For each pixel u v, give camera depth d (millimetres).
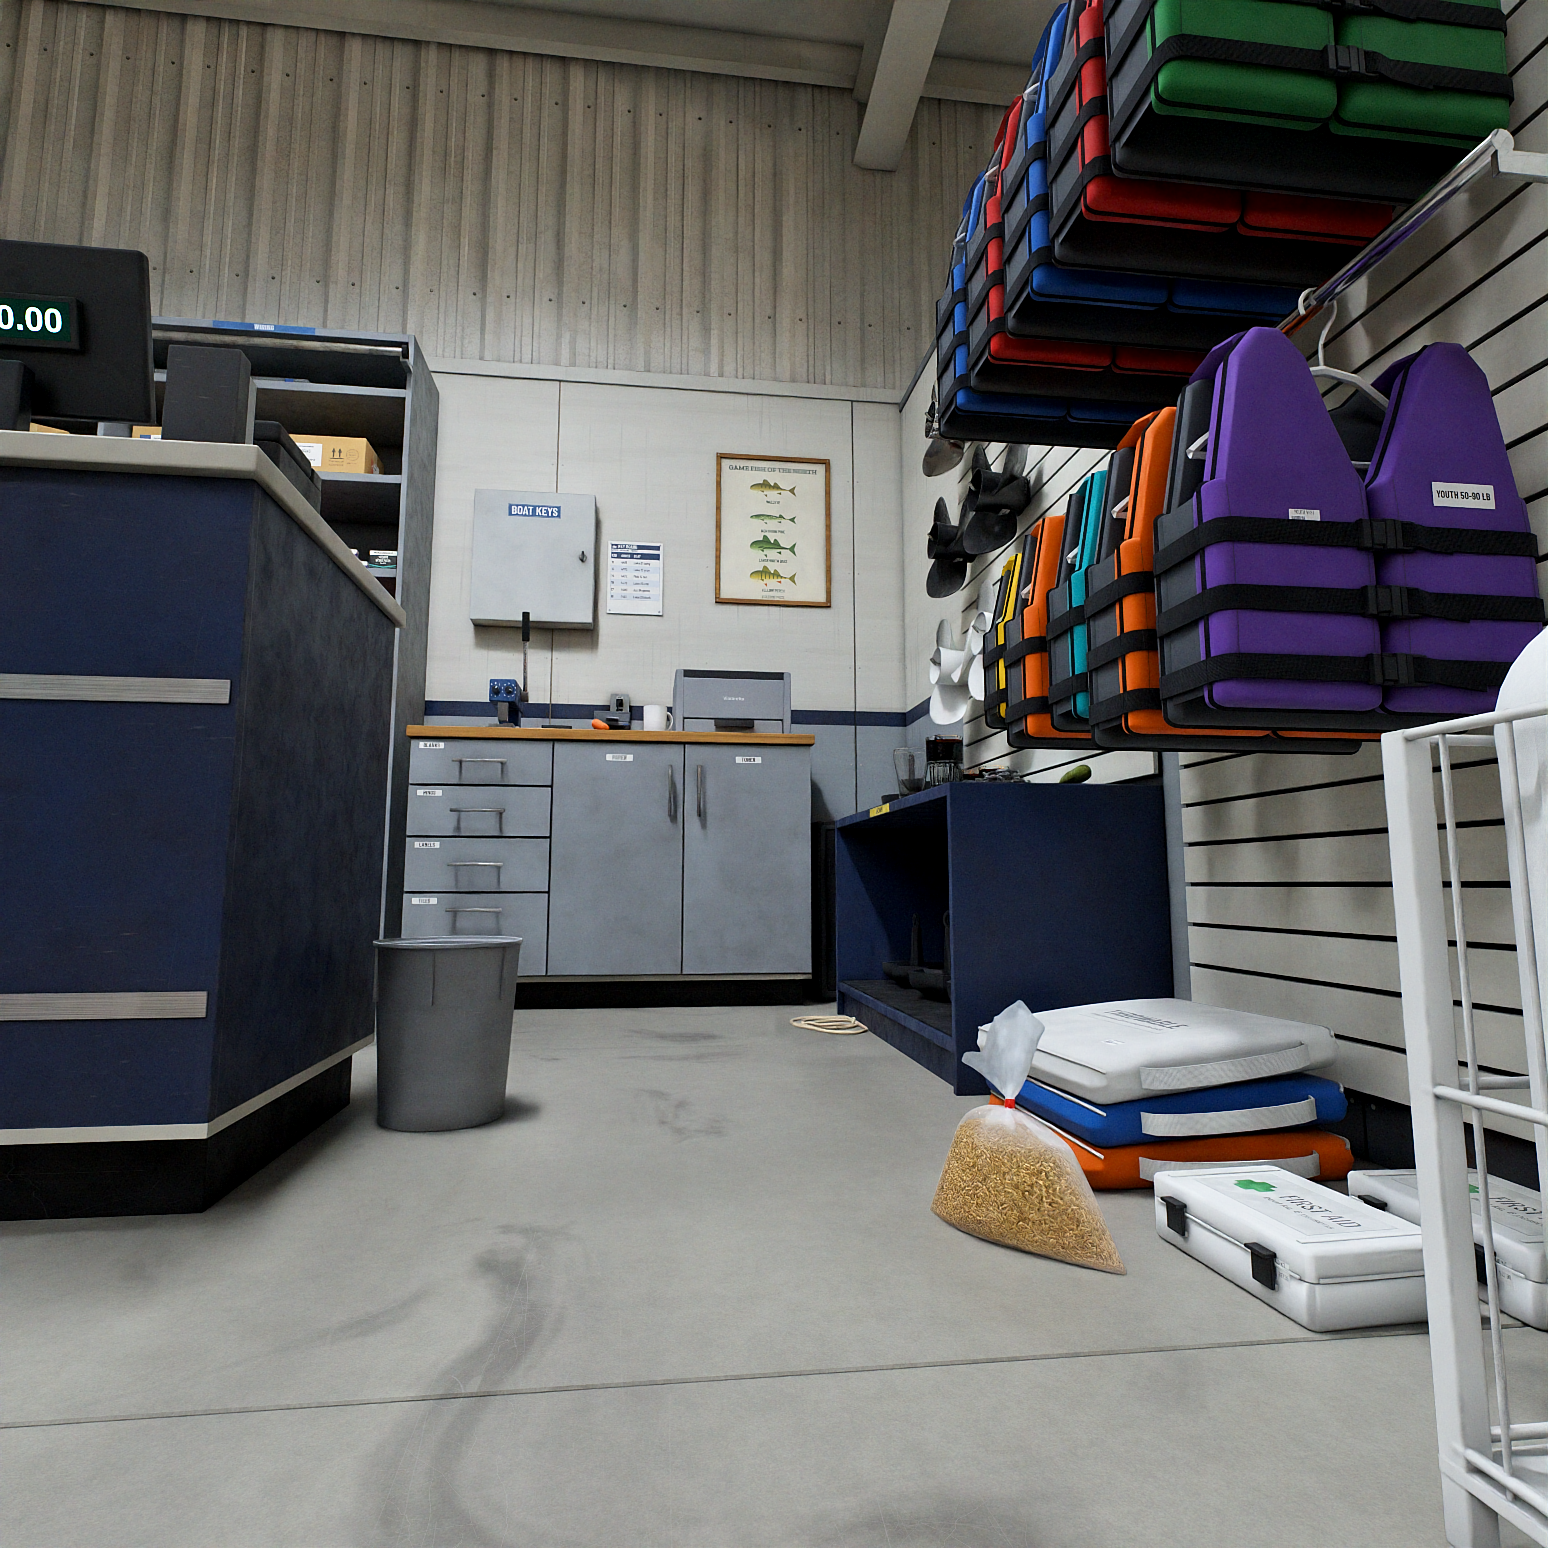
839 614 3770
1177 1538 561
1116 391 1594
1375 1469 628
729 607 3715
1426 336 1221
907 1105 1661
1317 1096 1240
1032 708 1411
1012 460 2347
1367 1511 586
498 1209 1127
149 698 1124
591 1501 594
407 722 3265
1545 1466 552
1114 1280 927
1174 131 1085
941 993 2296
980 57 4088
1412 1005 589
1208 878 1675
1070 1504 592
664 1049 2220
